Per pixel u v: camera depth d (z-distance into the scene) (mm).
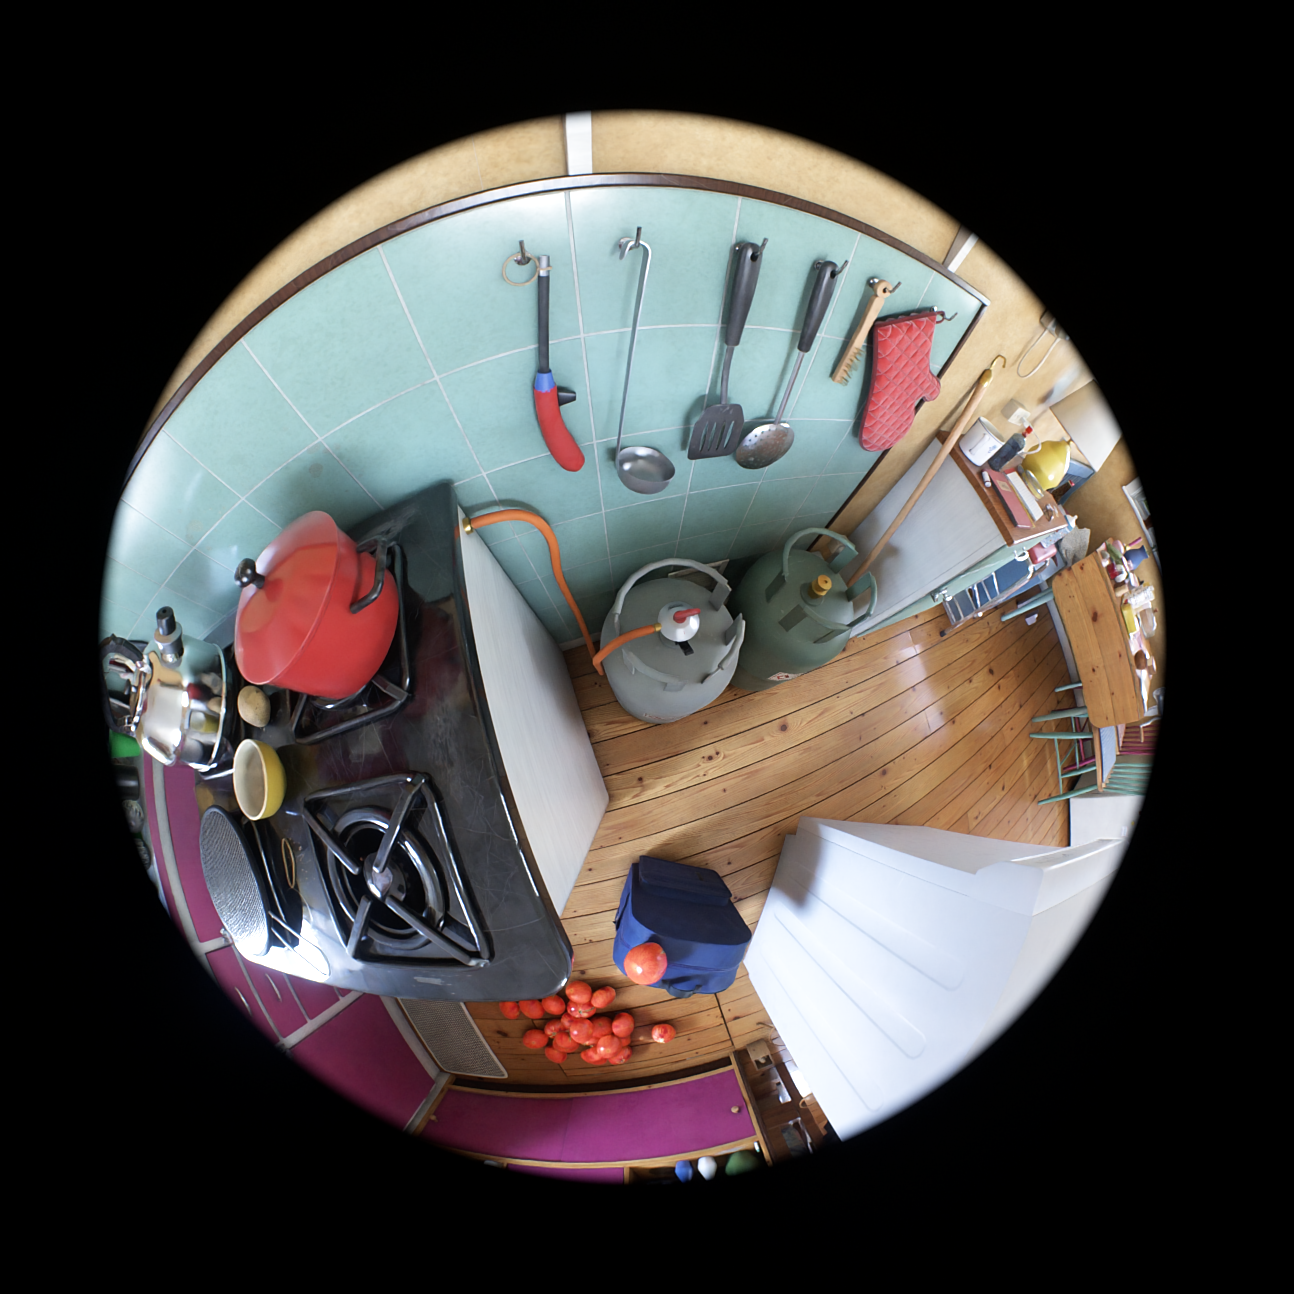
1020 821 877
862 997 338
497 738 320
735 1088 491
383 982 187
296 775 251
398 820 229
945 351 257
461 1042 670
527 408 312
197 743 184
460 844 243
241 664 162
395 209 68
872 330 251
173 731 148
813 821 837
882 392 330
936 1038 141
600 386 312
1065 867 149
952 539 547
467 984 199
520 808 306
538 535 543
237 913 155
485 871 237
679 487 528
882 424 396
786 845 935
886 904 432
